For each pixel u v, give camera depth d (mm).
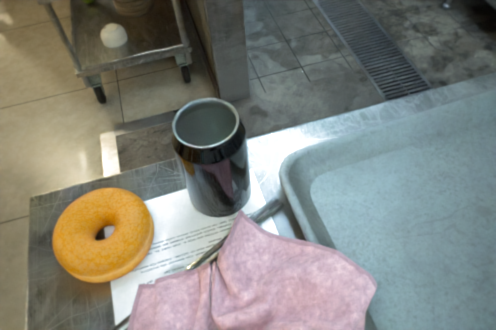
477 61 1771
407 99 511
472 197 419
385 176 441
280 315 357
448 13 1987
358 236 401
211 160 341
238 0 1362
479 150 454
